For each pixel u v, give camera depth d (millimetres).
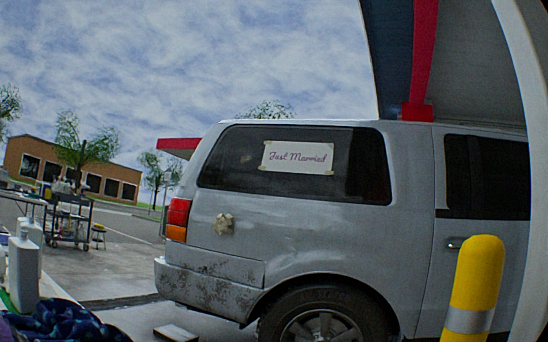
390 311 1548
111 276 3152
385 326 1257
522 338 319
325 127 1734
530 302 344
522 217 1088
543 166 393
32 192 3417
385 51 3494
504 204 1179
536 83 399
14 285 422
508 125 4438
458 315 399
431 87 4283
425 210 1341
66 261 3080
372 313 1296
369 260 1353
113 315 2013
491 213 1186
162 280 1686
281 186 1656
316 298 1414
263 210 1616
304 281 1532
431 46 2937
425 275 1235
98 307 2062
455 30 2720
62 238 3595
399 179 1443
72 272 2742
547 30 357
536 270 360
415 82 3900
